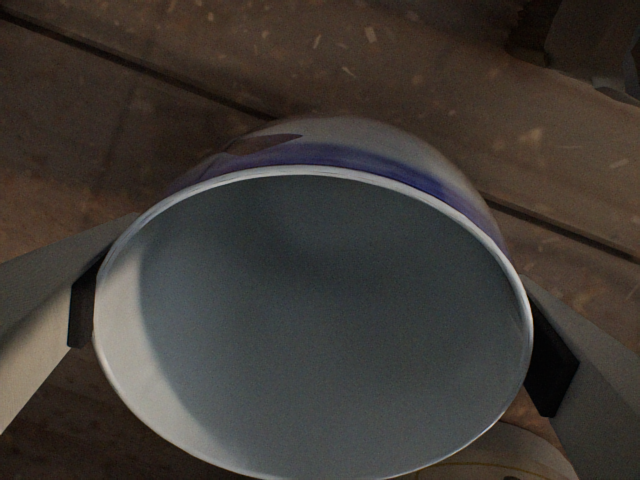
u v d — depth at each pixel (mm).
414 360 115
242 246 142
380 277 146
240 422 102
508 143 149
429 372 109
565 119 146
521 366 81
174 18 142
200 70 146
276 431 103
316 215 155
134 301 96
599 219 156
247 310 130
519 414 185
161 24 143
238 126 152
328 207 154
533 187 154
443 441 90
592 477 72
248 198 145
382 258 151
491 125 148
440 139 150
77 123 155
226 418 101
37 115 155
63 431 202
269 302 137
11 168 161
